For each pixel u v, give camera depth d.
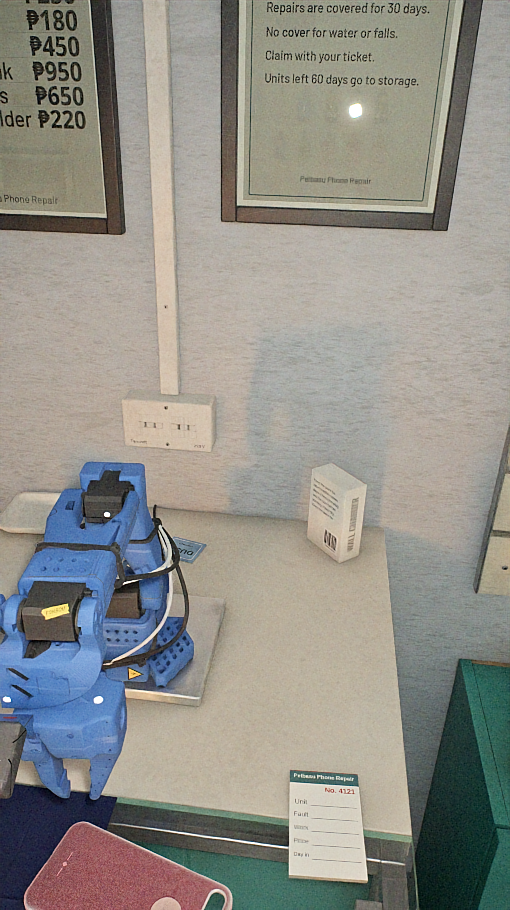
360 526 0.845
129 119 0.734
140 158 0.752
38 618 0.374
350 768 0.581
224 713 0.632
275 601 0.782
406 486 0.902
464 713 0.962
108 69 0.698
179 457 0.927
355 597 0.792
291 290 0.799
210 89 0.710
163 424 0.865
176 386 0.860
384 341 0.813
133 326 0.846
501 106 0.683
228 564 0.845
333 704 0.645
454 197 0.729
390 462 0.888
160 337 0.831
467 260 0.757
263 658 0.698
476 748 0.883
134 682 0.648
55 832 0.522
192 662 0.674
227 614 0.759
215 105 0.717
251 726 0.619
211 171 0.748
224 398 0.876
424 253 0.760
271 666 0.688
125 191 0.770
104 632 0.579
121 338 0.856
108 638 0.586
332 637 0.729
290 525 0.931
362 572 0.837
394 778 0.574
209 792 0.557
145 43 0.685
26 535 0.893
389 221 0.732
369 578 0.826
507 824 0.779
